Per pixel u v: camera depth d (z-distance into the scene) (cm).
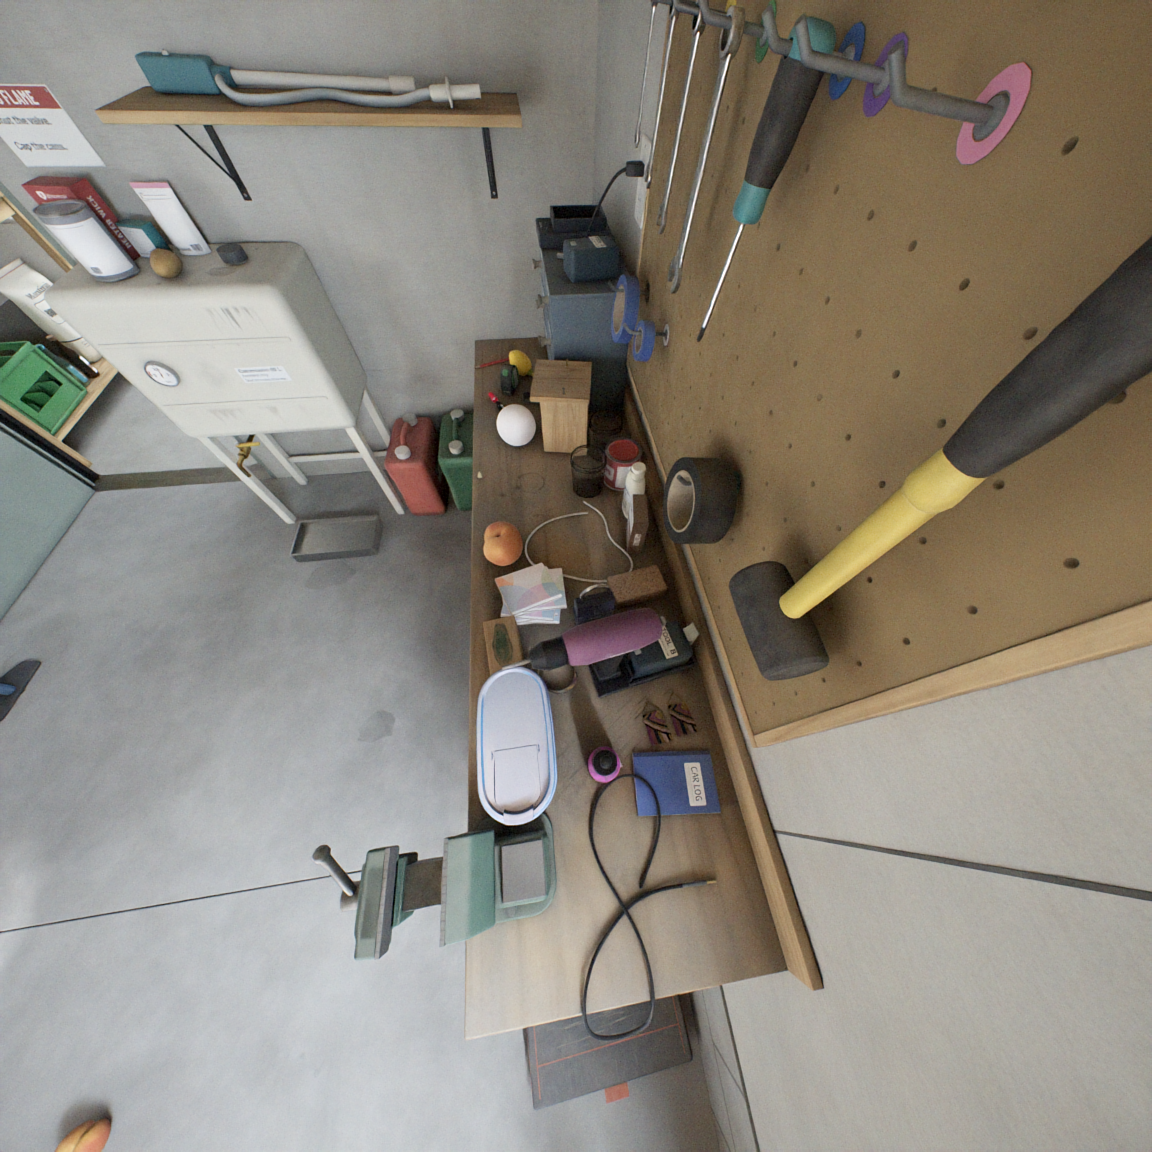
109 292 103.5
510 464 95.1
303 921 114.3
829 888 42.2
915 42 22.3
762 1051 64.5
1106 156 15.7
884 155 24.8
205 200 113.9
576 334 87.7
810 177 31.1
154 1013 103.9
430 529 189.6
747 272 41.1
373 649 157.5
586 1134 95.6
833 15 27.4
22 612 161.1
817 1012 47.1
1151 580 15.7
